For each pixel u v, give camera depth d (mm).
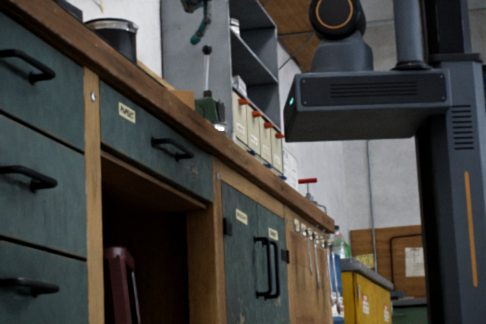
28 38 1734
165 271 2770
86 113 1941
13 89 1666
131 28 2226
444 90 2400
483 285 2400
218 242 2698
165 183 2425
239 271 2868
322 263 4050
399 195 8872
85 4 3783
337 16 2558
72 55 1894
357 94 2390
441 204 2447
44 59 1786
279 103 5352
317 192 7752
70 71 1887
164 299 2759
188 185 2497
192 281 2674
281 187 3333
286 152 6784
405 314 8191
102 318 1929
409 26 2428
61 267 1779
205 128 2576
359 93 2391
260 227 3139
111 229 2820
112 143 2052
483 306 2392
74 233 1842
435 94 2398
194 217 2699
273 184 3230
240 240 2907
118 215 2722
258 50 5419
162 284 2766
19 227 1644
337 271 5432
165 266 2772
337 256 5447
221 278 2695
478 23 8955
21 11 1671
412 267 8733
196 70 4501
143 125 2232
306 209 3686
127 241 2805
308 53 7137
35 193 1708
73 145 1872
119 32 2215
